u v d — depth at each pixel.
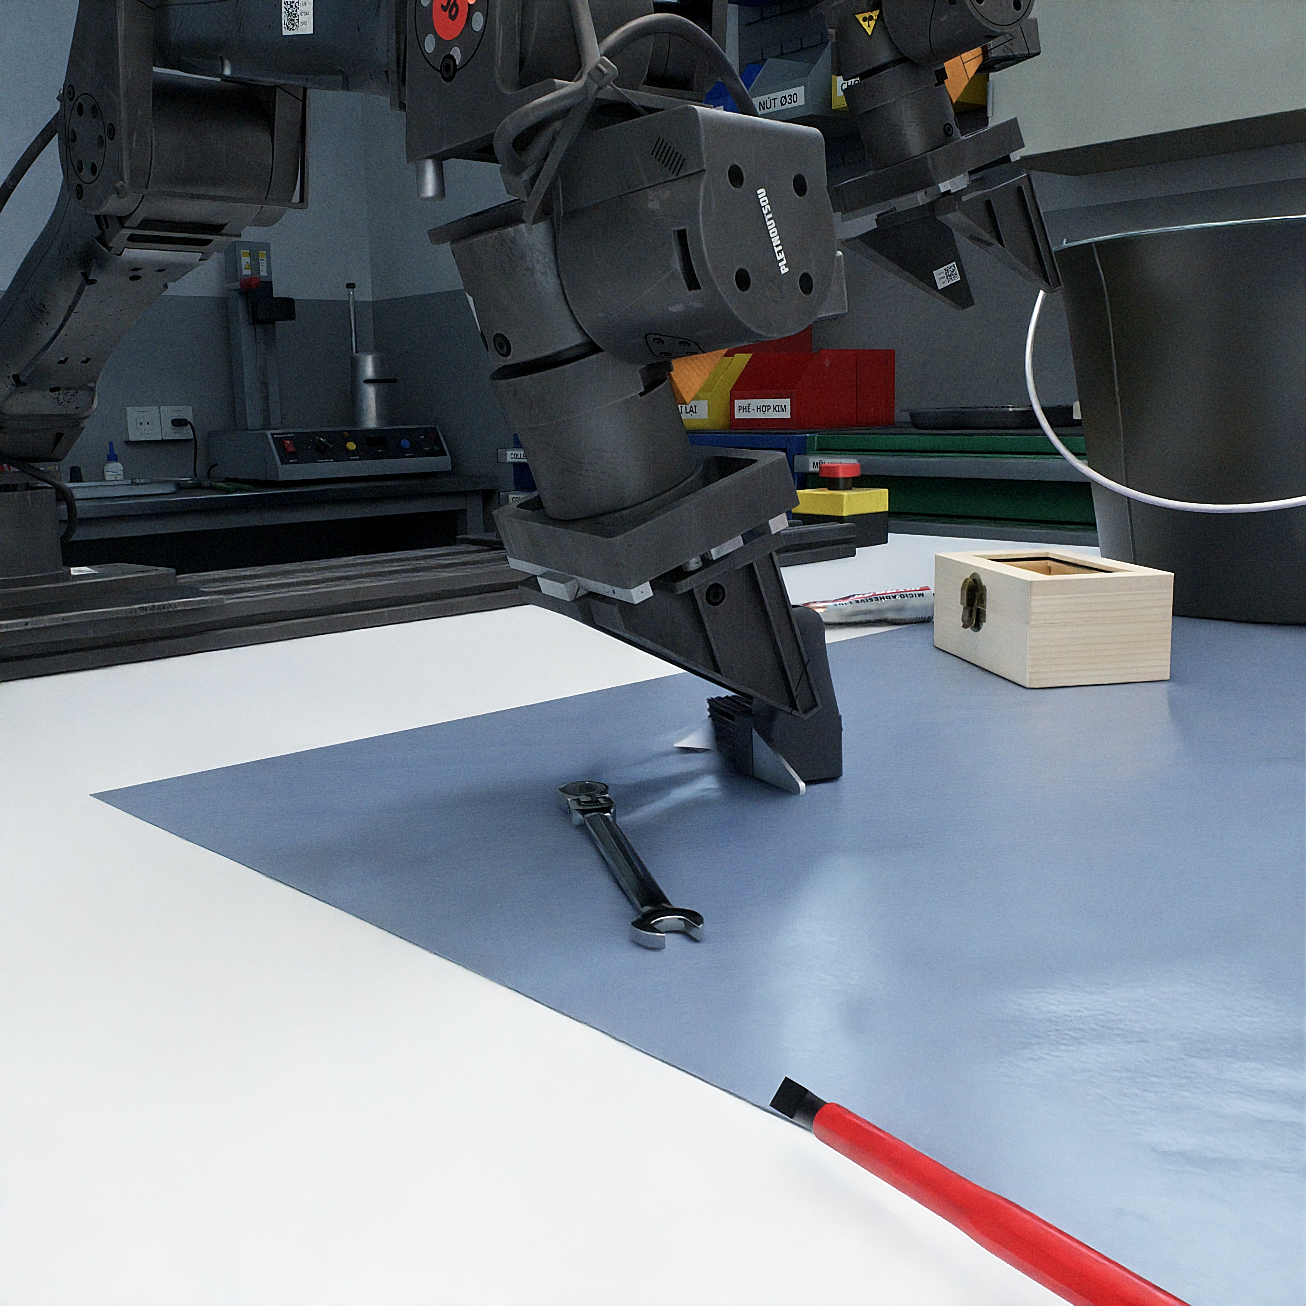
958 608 0.777
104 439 3.625
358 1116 0.296
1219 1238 0.245
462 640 0.883
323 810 0.517
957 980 0.355
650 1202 0.262
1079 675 0.698
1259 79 1.849
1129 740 0.591
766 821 0.491
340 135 3.953
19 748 0.627
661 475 0.473
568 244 0.419
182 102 0.606
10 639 0.781
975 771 0.549
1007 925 0.391
